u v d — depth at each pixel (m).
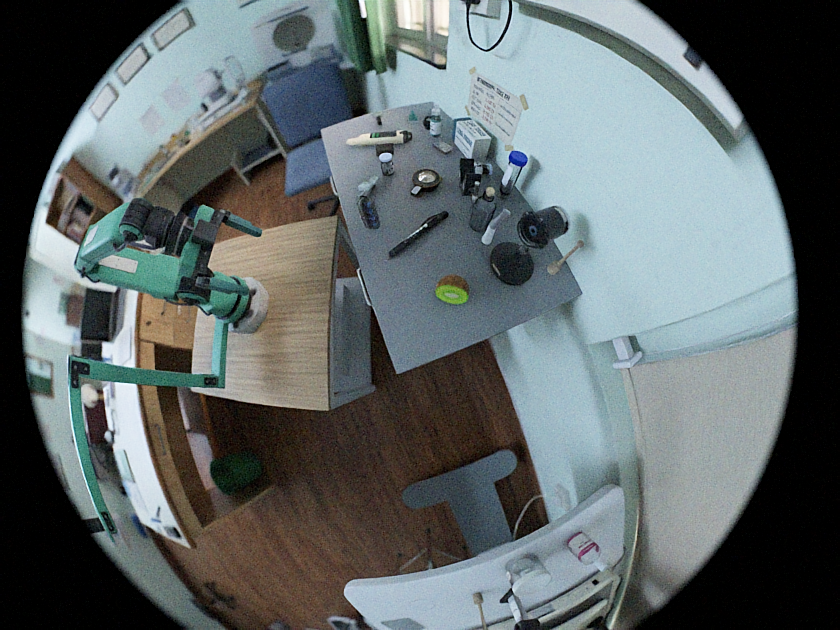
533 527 0.839
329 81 0.715
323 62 0.827
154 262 0.288
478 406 1.068
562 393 0.545
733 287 0.069
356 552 0.855
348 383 0.986
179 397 1.134
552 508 0.727
